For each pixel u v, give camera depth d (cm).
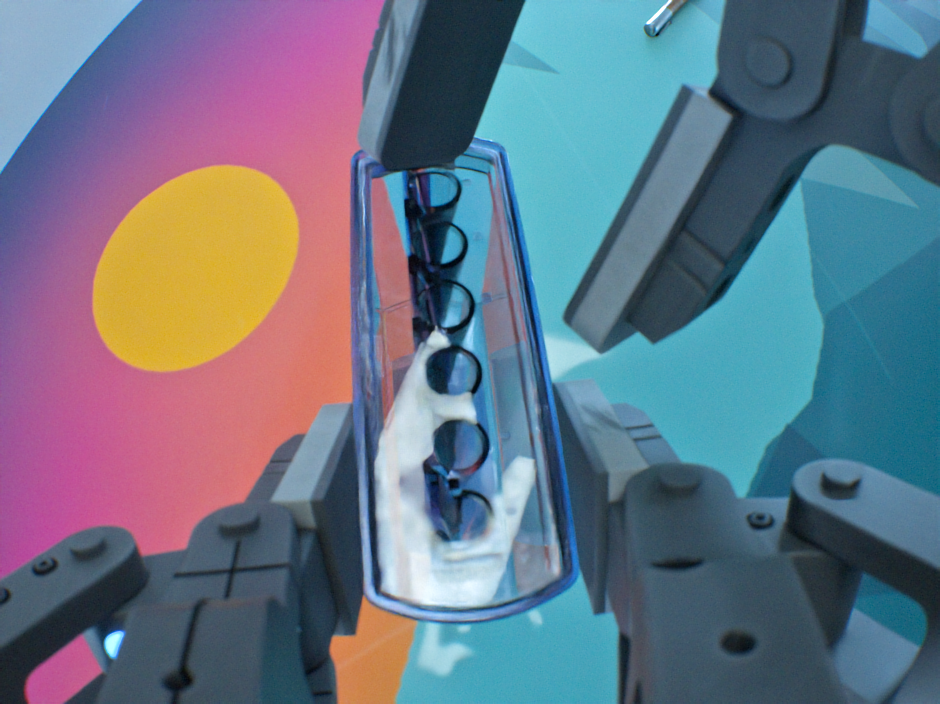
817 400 34.3
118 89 53.4
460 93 9.8
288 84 49.7
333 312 39.8
